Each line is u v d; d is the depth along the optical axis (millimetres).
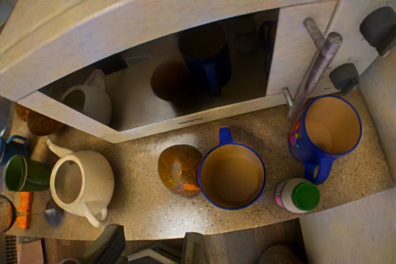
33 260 1150
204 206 316
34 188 353
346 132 244
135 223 331
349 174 278
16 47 134
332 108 251
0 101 593
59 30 119
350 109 220
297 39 169
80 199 280
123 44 145
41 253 1241
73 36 124
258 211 295
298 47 181
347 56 204
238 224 296
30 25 136
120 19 122
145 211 334
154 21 130
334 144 281
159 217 326
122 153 378
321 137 299
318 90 289
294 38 168
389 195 266
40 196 396
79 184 371
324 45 125
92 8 116
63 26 119
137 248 1174
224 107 297
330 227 549
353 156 284
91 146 401
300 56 197
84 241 1261
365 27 144
